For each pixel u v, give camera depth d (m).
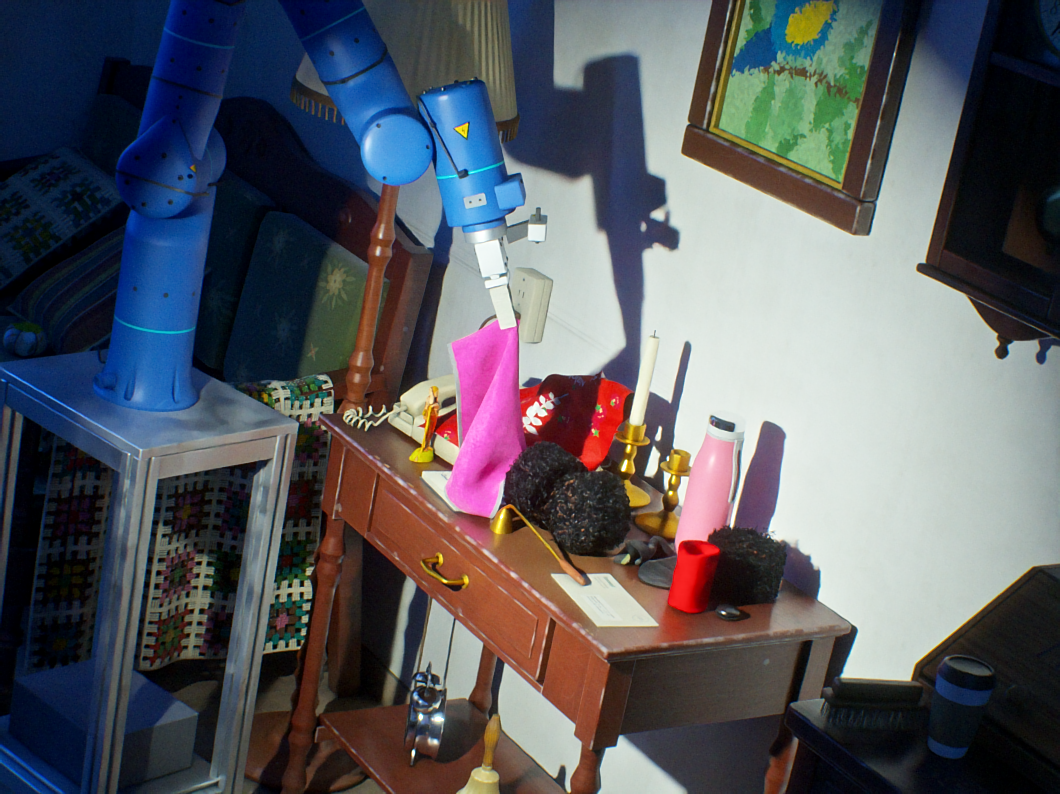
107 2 5.011
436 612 3.938
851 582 2.987
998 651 2.438
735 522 3.201
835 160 2.980
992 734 2.367
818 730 2.364
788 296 3.090
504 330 3.040
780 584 3.001
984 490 2.769
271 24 4.460
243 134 4.379
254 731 3.828
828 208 2.965
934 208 2.836
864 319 2.955
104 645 3.126
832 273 3.009
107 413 3.121
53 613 3.647
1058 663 2.391
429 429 3.253
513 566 2.939
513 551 2.990
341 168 4.212
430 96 2.927
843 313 2.991
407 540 3.204
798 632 2.913
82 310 4.267
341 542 3.431
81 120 5.085
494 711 3.777
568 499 3.027
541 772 3.514
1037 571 2.513
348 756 3.810
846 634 2.997
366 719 3.576
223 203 4.306
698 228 3.263
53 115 5.043
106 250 4.409
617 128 3.434
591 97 3.493
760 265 3.141
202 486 3.734
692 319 3.280
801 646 2.970
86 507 3.618
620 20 3.422
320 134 4.284
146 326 3.137
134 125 4.714
